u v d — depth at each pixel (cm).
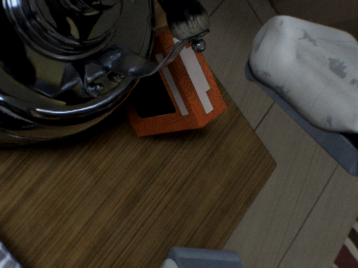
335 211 211.0
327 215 208.4
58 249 64.2
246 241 186.2
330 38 11.7
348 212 215.0
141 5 57.4
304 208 202.1
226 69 187.3
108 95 54.6
